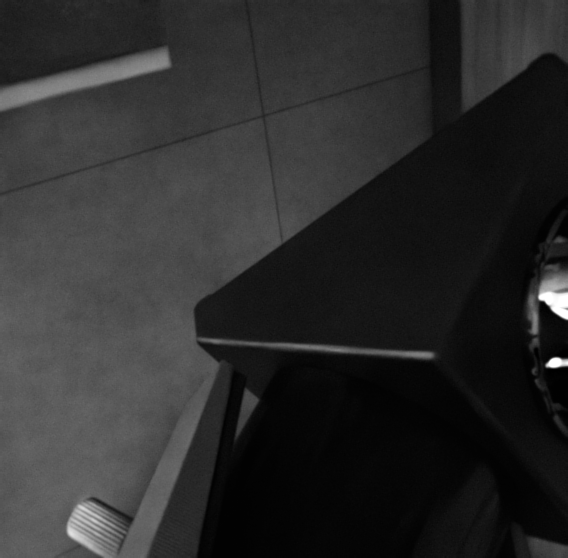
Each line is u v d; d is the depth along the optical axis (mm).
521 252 82
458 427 83
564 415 82
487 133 93
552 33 928
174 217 1072
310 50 1075
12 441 1085
